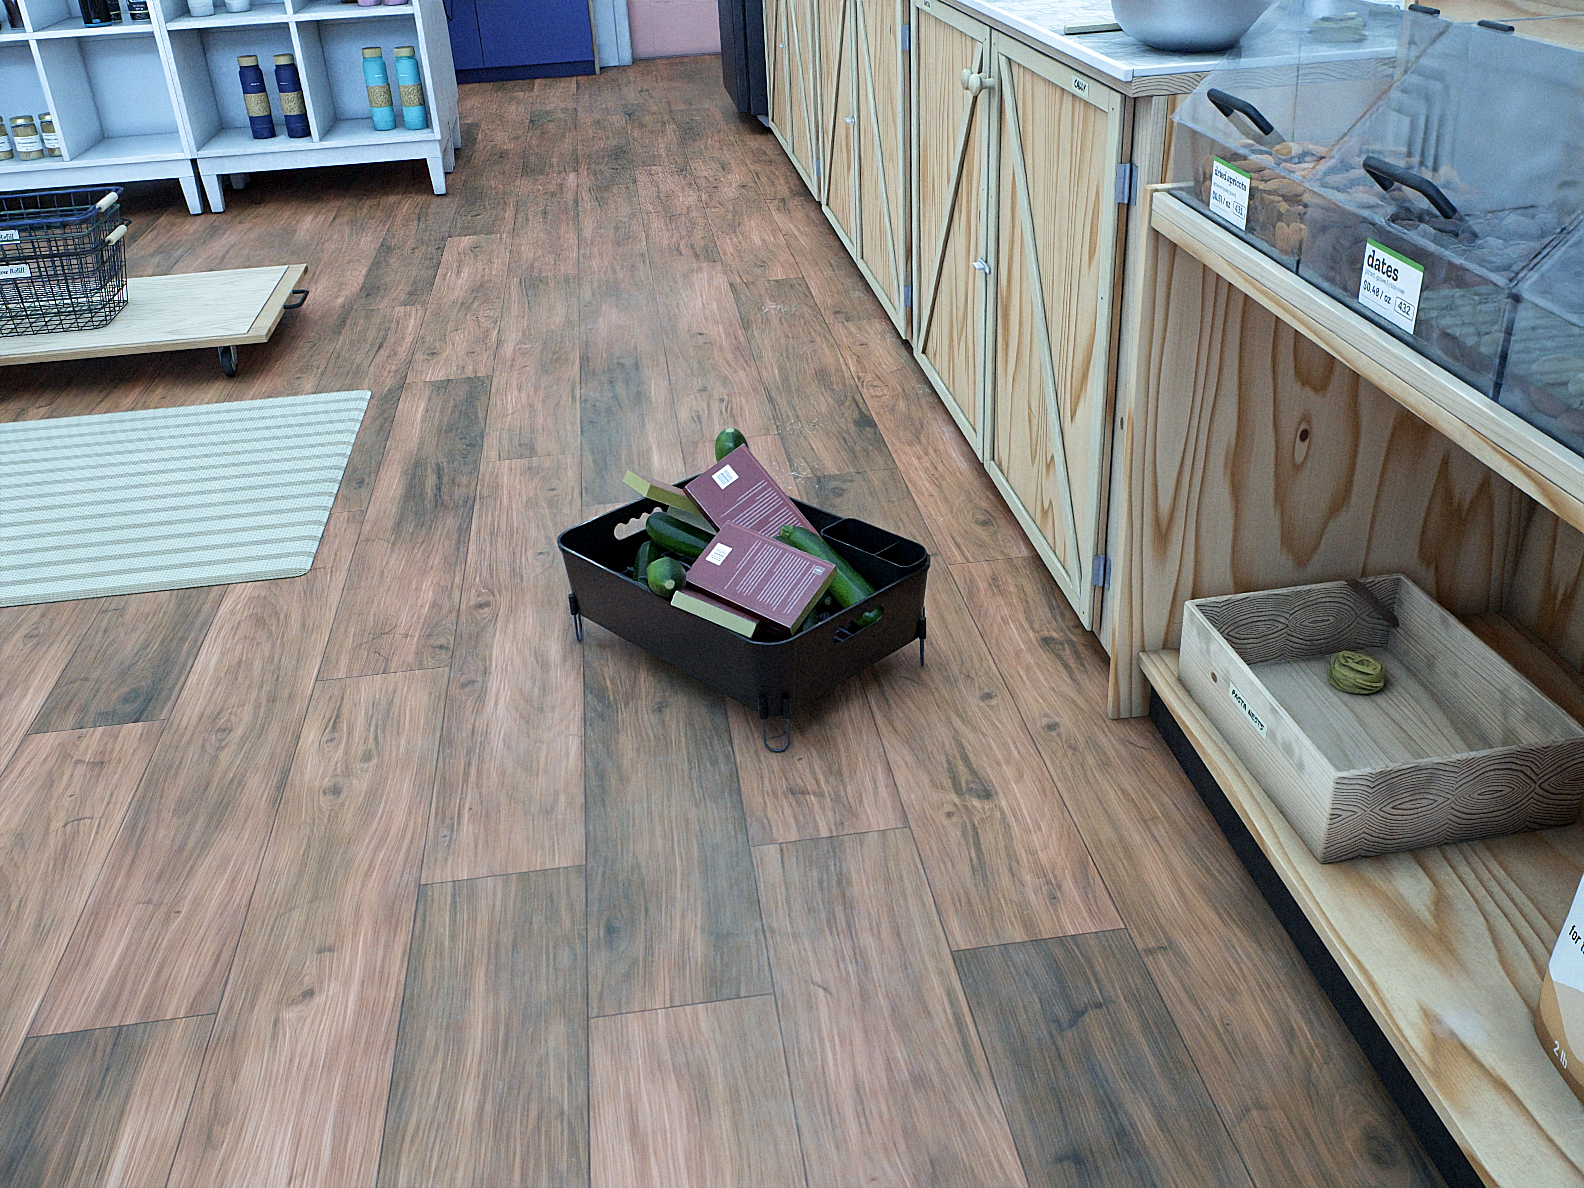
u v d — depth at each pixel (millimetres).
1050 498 2075
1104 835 1643
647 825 1702
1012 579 2186
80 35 4246
